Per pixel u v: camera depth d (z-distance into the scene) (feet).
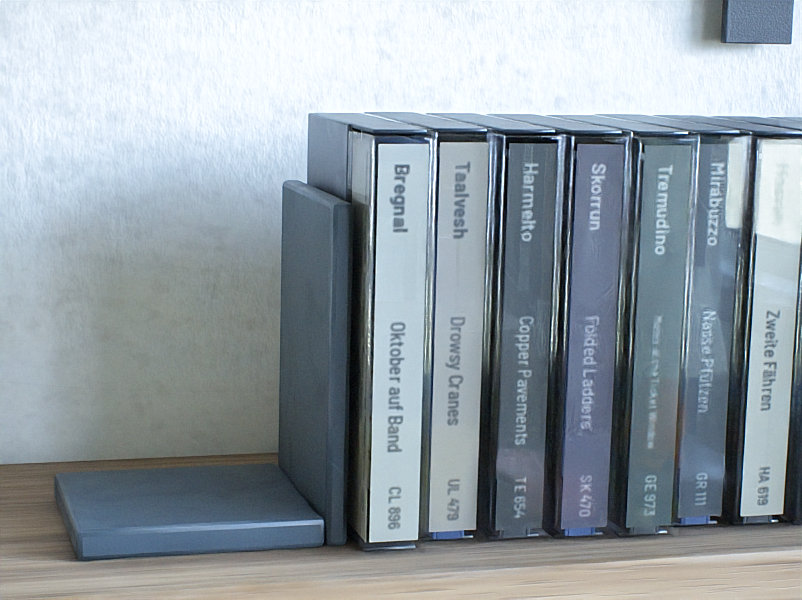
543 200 1.537
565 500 1.584
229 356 1.869
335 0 1.836
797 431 1.651
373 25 1.851
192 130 1.818
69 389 1.829
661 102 1.953
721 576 1.571
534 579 1.521
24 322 1.805
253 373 1.879
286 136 1.846
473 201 1.526
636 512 1.597
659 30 1.938
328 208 1.515
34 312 1.806
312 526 1.546
